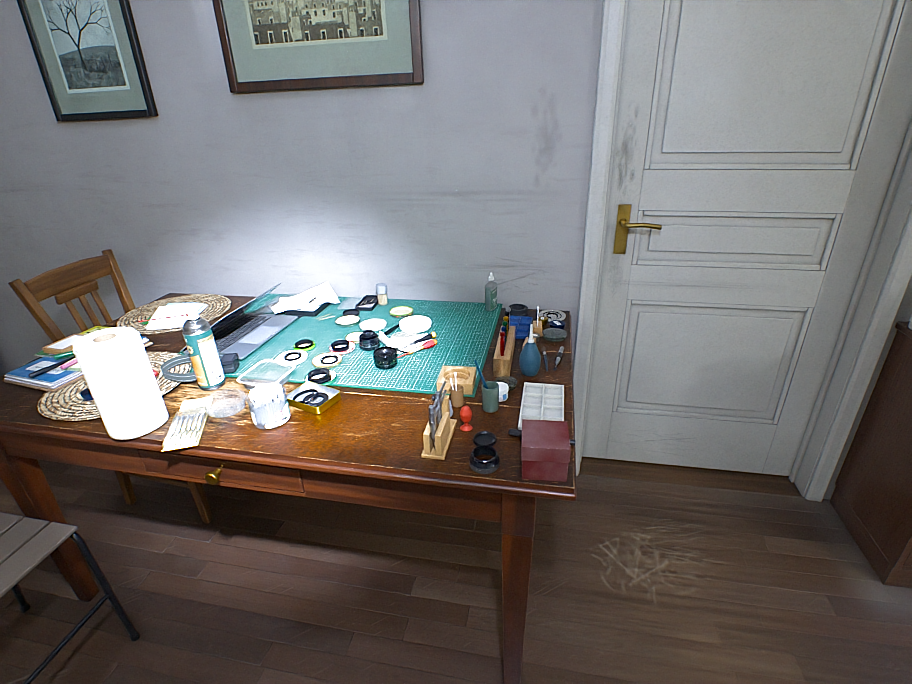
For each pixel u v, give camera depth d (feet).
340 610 4.896
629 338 6.027
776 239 5.180
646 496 6.187
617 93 4.563
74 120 5.696
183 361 4.477
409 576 5.236
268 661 4.450
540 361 4.116
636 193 5.242
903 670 4.164
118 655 4.520
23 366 4.452
